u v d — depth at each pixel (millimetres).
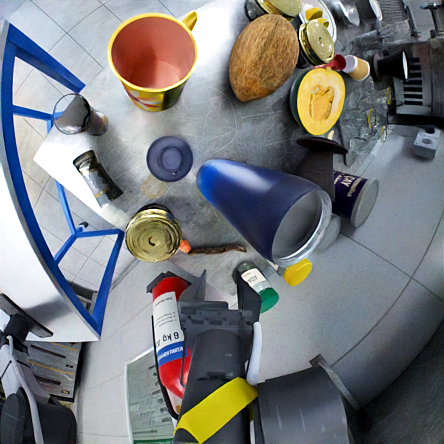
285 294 391
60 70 183
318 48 148
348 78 255
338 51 210
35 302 216
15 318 183
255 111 240
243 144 263
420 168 265
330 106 211
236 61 148
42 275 204
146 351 514
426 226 208
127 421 305
